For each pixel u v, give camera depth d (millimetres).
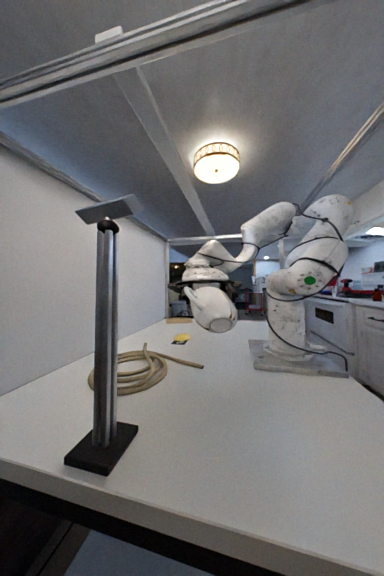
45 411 280
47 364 400
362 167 1280
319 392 326
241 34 596
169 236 3093
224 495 168
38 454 209
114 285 229
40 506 201
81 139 1023
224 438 230
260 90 768
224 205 1887
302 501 163
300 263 395
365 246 2017
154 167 1270
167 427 248
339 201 446
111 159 1187
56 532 559
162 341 623
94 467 187
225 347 561
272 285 474
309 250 398
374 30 588
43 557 508
